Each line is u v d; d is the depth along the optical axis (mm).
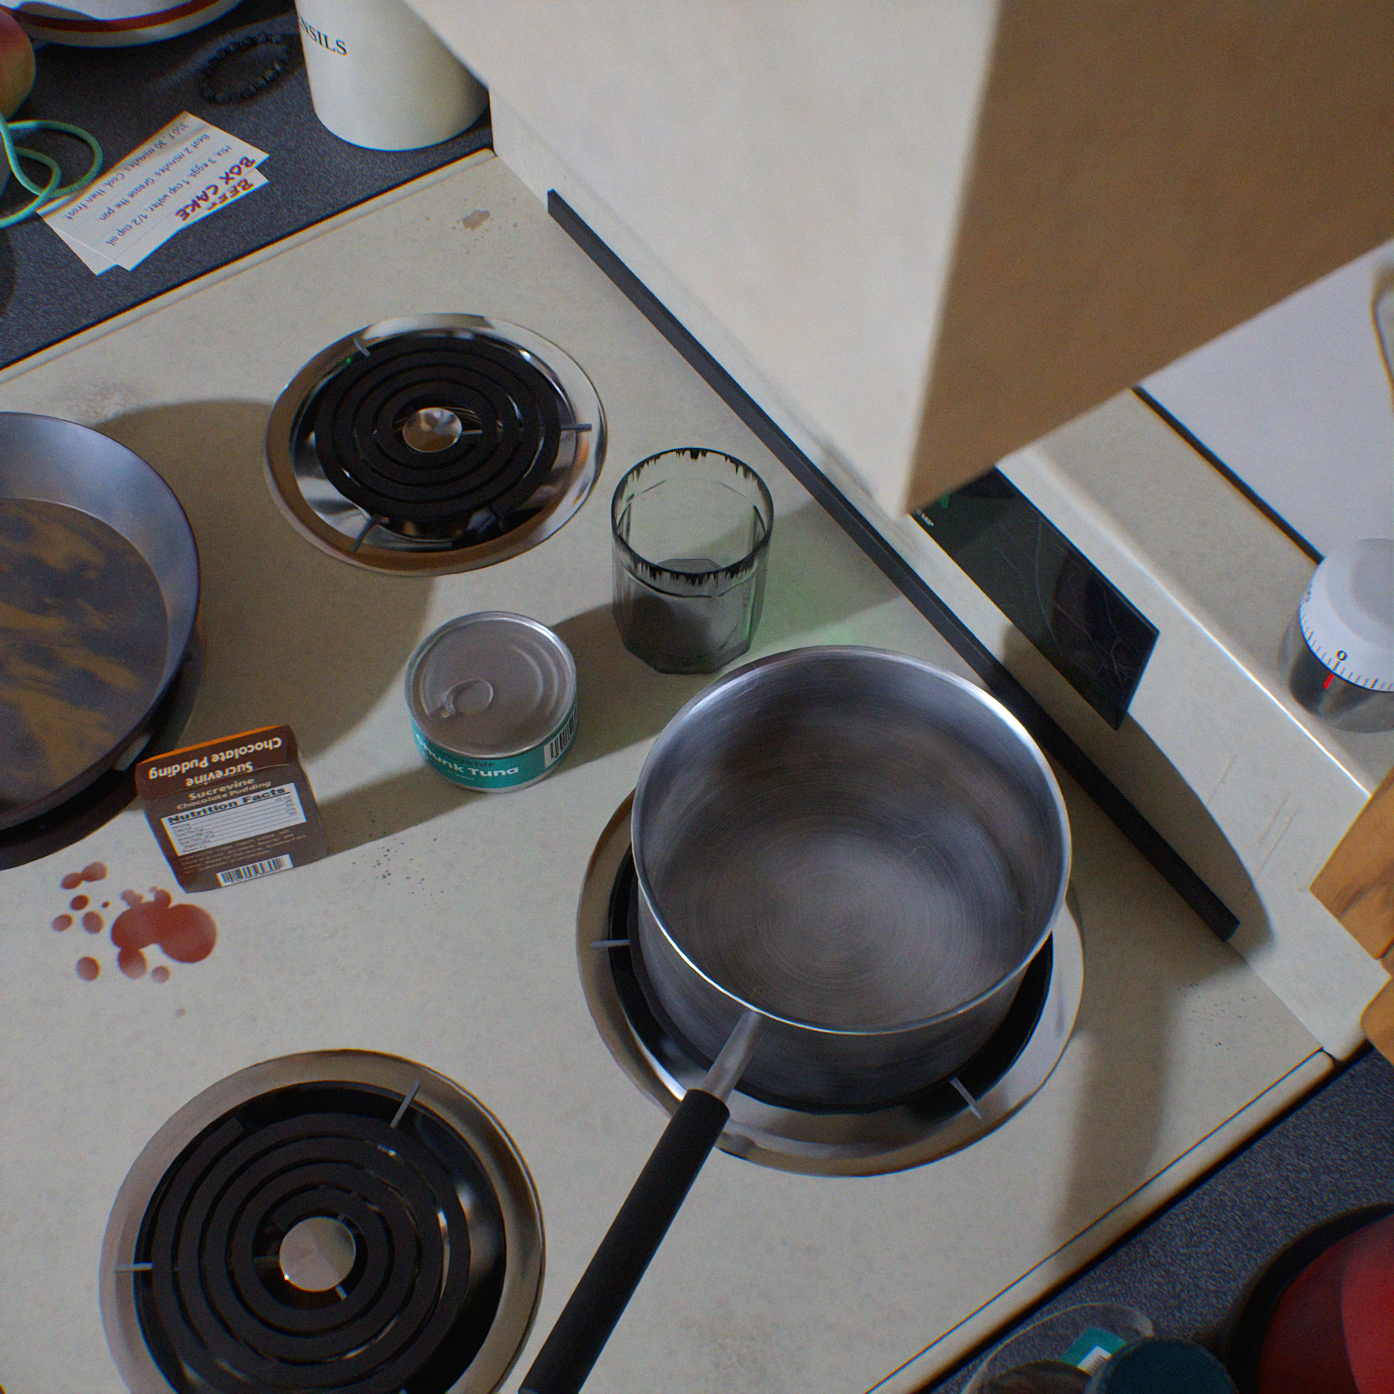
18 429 974
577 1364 654
